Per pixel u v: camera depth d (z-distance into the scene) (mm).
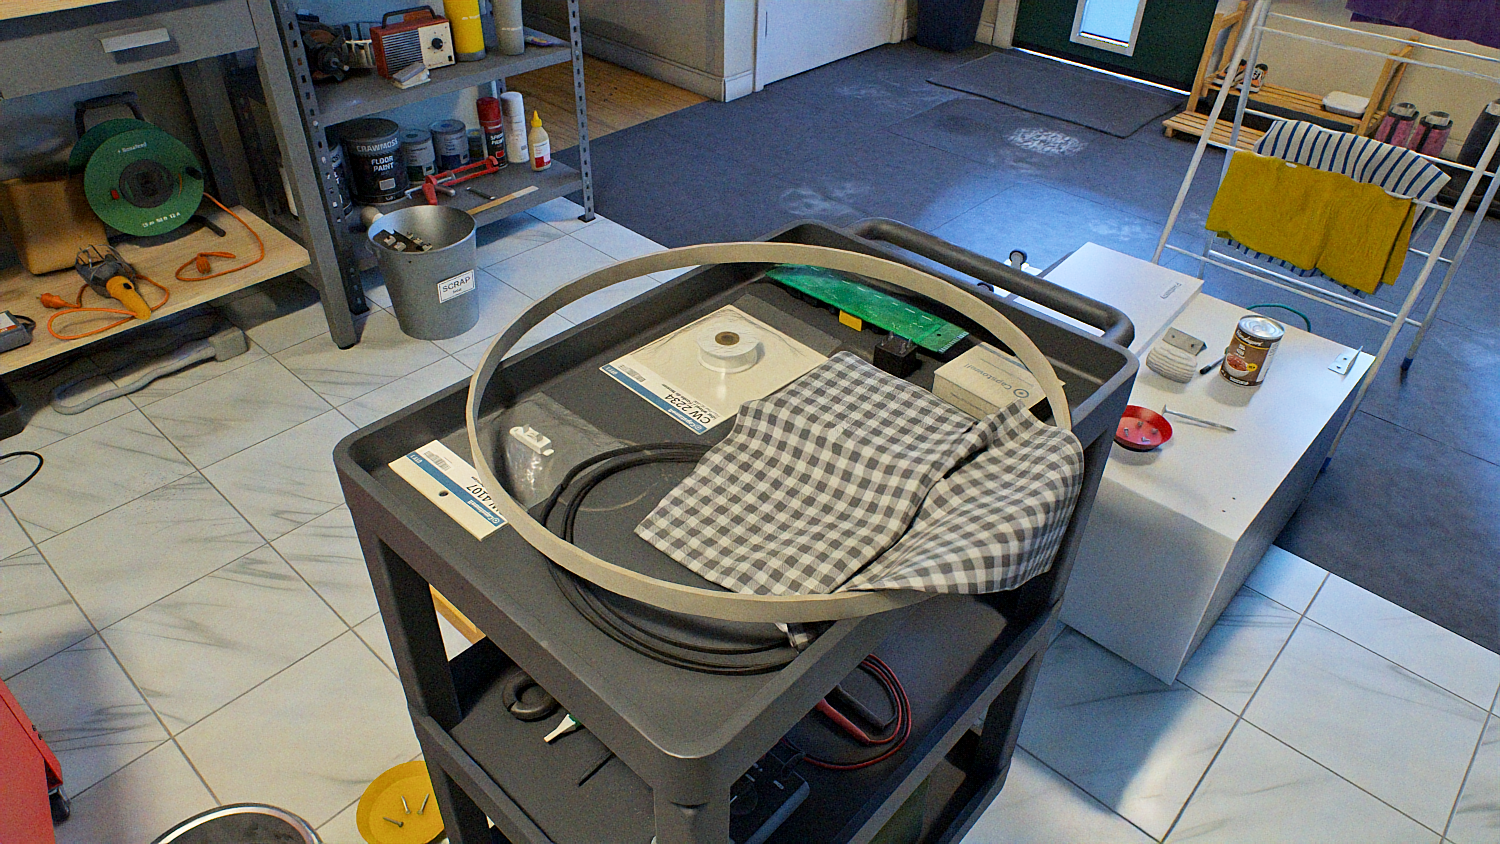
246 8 1914
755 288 1129
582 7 4199
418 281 2341
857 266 1073
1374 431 2274
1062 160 3494
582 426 914
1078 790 1519
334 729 1567
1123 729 1610
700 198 3161
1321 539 1981
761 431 884
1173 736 1602
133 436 2132
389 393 2282
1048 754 1568
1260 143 2319
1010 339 963
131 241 2395
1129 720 1624
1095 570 1659
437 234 2522
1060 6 4269
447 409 887
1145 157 3537
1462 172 3239
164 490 1999
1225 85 2118
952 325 1039
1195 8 3906
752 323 1015
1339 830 1479
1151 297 1964
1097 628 1713
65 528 1905
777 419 876
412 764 1492
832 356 949
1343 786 1538
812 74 4155
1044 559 793
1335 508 2057
